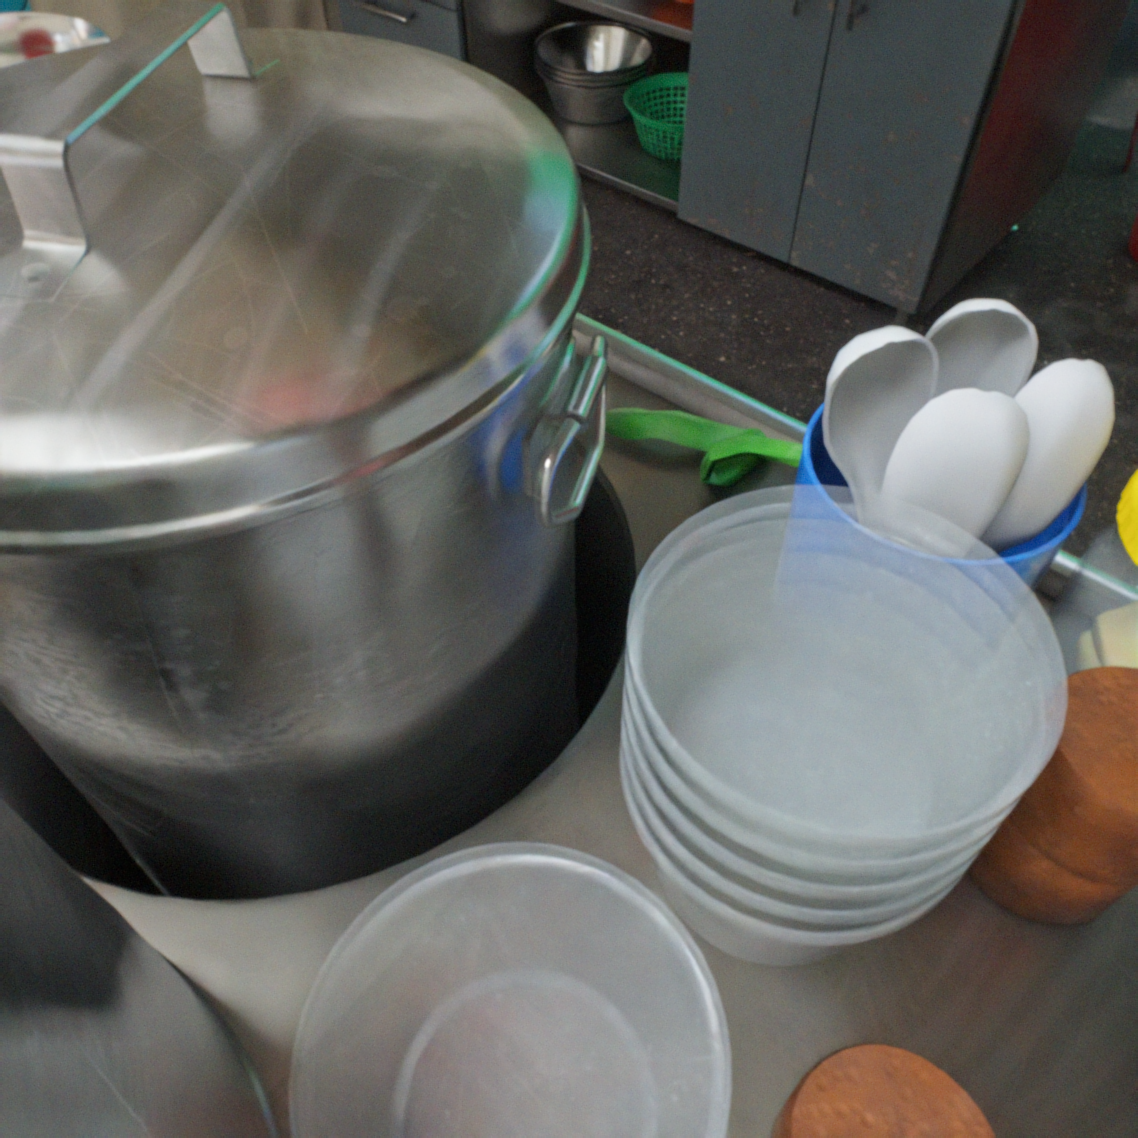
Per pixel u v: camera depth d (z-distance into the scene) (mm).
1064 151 1932
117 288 250
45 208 253
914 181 1573
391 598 294
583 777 373
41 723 332
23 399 229
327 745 331
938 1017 316
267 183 281
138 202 274
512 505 316
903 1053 272
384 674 318
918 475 308
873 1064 270
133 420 226
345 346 242
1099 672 305
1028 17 1376
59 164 244
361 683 315
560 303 286
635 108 2083
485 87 340
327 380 237
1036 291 1946
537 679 407
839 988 322
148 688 292
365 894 344
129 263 255
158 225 266
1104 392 305
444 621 320
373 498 262
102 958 195
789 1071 306
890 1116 261
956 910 339
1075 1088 302
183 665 283
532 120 328
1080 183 2225
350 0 2185
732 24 1617
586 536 543
